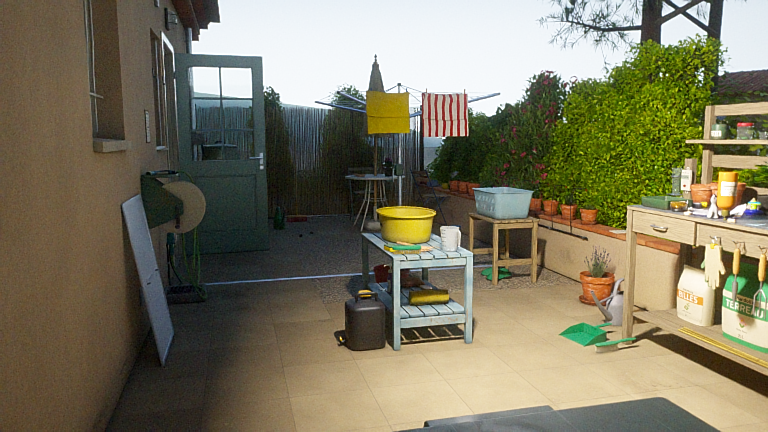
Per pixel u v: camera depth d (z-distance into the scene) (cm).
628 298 356.9
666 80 495.4
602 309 390.9
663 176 491.3
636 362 332.7
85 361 232.3
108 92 331.0
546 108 688.6
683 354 344.2
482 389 298.8
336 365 331.7
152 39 516.7
